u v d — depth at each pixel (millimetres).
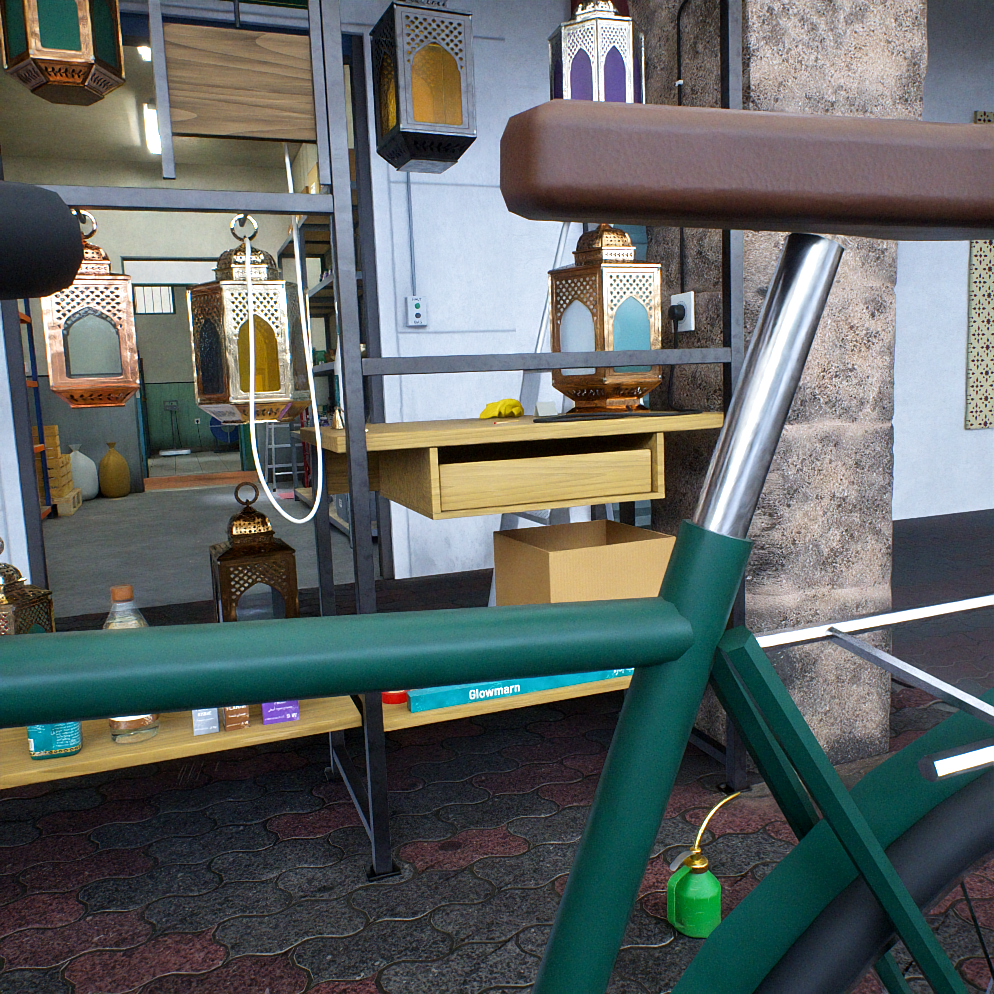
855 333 1837
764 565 1851
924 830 431
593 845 351
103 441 8100
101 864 1656
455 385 4032
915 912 393
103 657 255
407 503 1734
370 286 3878
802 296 321
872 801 417
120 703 257
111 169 7888
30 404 7858
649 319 1726
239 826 1780
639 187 271
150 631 267
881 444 1908
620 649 321
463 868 1594
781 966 418
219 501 7313
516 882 1537
